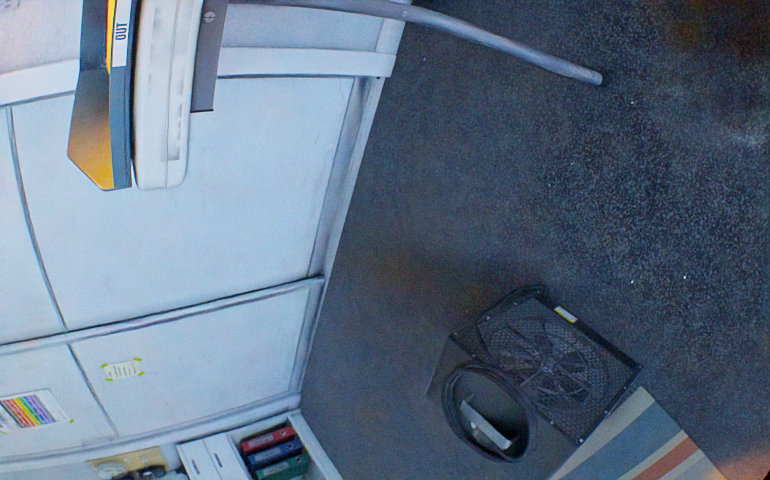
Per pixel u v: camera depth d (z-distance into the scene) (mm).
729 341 504
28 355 981
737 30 407
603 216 717
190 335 1405
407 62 1082
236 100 1016
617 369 655
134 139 273
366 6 466
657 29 540
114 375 1287
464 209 1014
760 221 445
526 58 539
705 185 532
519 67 810
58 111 728
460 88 954
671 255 605
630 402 685
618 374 643
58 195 845
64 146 788
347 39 1013
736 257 492
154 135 264
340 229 1488
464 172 994
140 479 1833
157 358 1374
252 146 1135
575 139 740
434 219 1106
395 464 1473
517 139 854
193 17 227
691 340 574
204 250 1262
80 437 1368
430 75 1024
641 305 665
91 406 1304
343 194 1438
